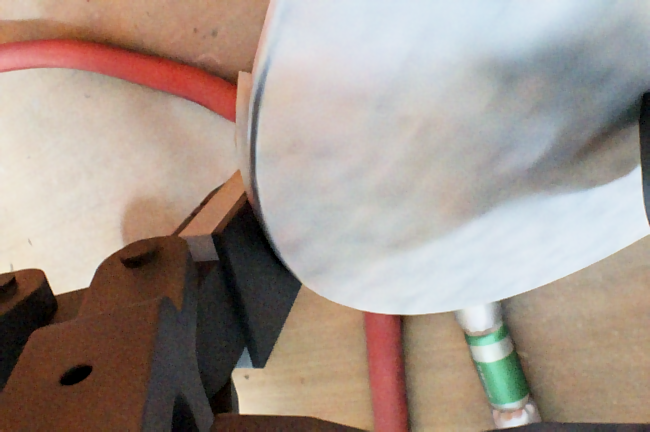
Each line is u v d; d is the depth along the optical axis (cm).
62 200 28.7
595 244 12.5
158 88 21.8
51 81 26.6
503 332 17.2
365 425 22.2
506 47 7.0
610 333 16.3
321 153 7.4
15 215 31.5
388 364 19.5
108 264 7.6
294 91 6.6
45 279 7.8
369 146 7.6
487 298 12.8
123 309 5.3
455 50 6.8
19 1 26.3
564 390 17.5
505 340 17.1
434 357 19.7
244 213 8.7
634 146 9.7
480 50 6.9
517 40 7.0
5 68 24.2
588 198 10.6
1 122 29.7
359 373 21.7
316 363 22.7
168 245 7.7
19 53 23.8
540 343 17.5
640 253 15.3
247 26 20.0
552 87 7.8
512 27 6.8
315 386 23.0
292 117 6.8
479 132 8.0
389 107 7.2
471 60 7.0
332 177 7.8
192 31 21.4
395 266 10.1
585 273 16.2
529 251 11.5
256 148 7.1
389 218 8.9
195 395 5.6
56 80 26.4
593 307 16.4
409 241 9.6
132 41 23.2
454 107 7.5
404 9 6.2
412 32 6.4
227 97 20.0
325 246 9.0
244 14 20.0
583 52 7.5
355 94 6.8
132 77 22.1
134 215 26.1
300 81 6.5
